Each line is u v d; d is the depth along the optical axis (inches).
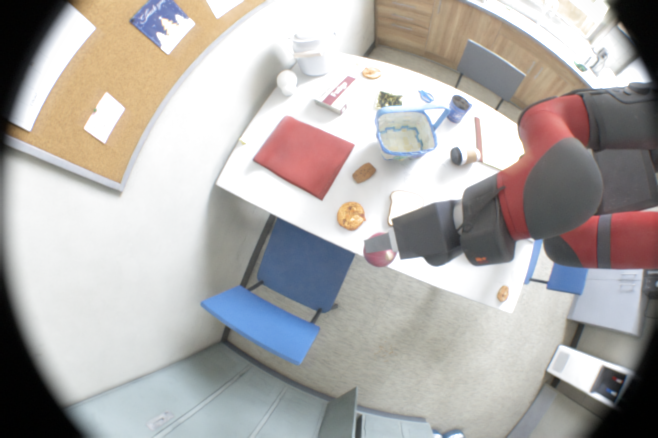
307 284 35.45
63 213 6.38
